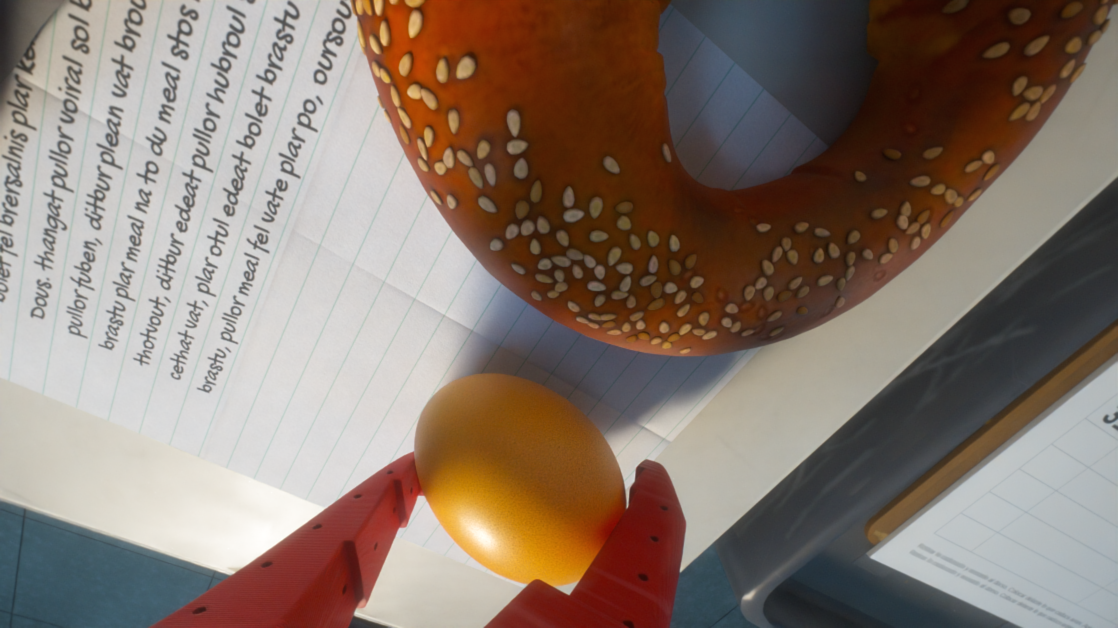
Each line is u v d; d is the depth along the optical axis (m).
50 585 1.475
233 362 0.110
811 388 0.118
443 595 0.154
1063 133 0.091
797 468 0.187
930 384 0.156
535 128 0.054
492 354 0.111
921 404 0.155
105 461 0.124
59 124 0.086
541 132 0.054
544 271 0.066
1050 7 0.061
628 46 0.055
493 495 0.079
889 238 0.074
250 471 0.126
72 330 0.106
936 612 0.229
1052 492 0.184
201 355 0.109
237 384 0.113
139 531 0.137
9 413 0.117
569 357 0.112
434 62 0.052
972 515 0.189
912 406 0.157
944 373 0.153
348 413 0.118
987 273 0.104
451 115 0.054
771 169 0.093
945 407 0.148
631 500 0.094
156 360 0.110
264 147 0.089
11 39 0.078
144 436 0.121
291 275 0.101
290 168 0.091
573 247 0.063
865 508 0.157
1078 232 0.139
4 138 0.087
